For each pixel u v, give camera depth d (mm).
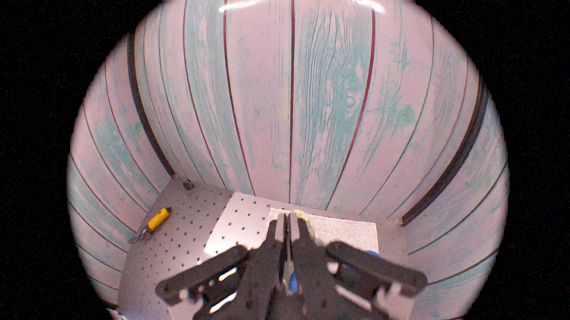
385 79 121
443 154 149
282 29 100
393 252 302
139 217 310
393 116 162
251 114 235
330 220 393
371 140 213
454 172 133
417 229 272
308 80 166
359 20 56
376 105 161
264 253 59
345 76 144
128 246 208
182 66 144
